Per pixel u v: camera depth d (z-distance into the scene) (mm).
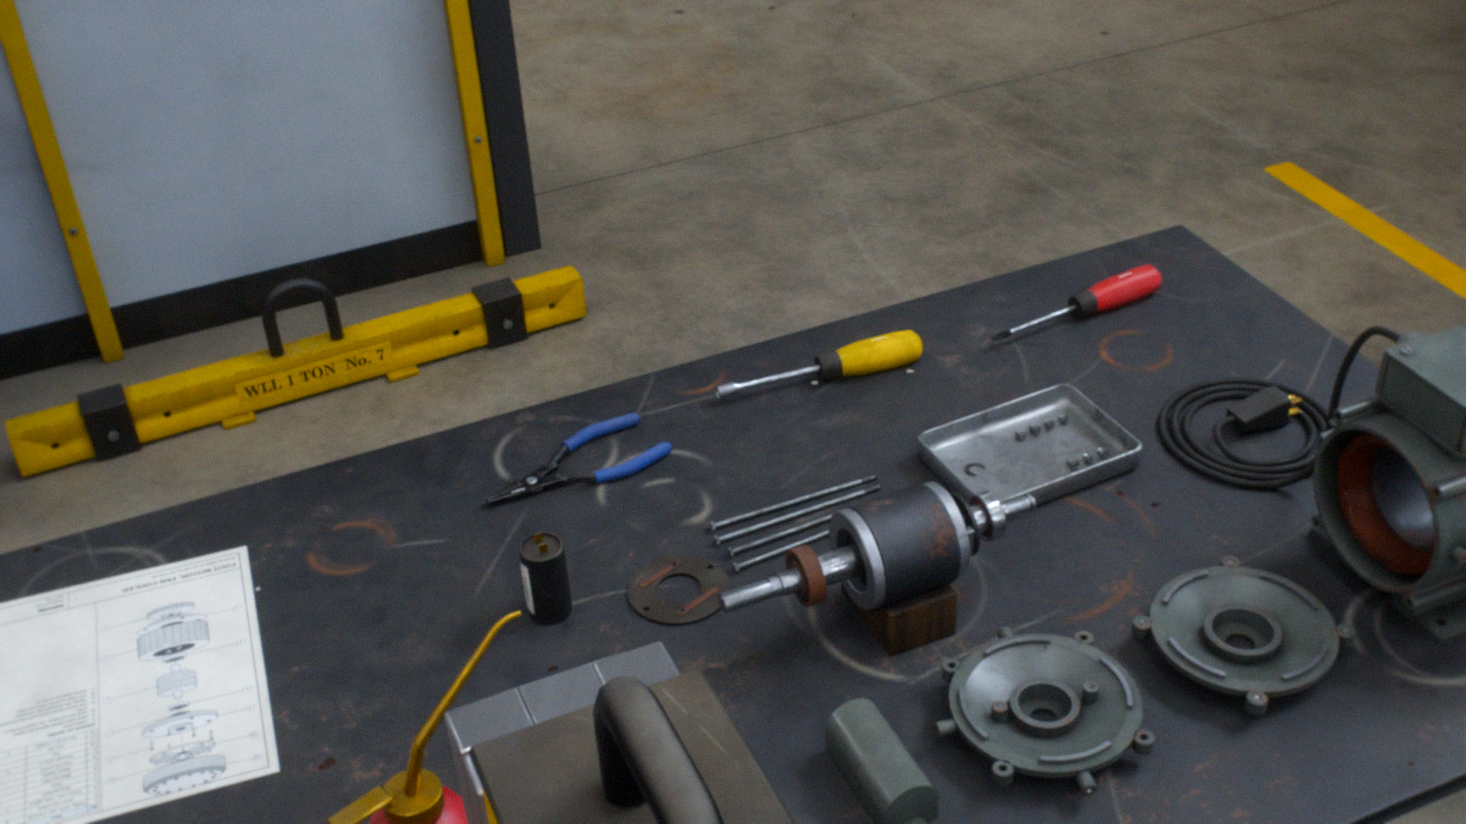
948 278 3460
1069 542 1418
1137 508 1451
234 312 3431
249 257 3385
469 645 1347
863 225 3657
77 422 3010
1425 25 4391
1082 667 1269
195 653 1353
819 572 1269
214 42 3129
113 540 1478
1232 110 4035
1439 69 4170
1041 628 1334
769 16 4638
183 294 3364
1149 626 1297
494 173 3495
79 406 3036
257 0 3120
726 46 4482
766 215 3713
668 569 1407
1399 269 3410
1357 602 1342
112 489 2996
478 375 3243
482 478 1527
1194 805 1180
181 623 1383
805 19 4609
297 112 3266
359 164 3376
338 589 1410
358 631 1367
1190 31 4427
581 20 4674
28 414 3022
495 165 3484
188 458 3063
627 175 3899
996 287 1757
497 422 1598
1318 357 1626
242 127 3237
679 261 3565
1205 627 1297
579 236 3673
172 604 1403
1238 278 1751
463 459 1552
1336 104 4036
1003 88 4192
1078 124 4010
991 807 1187
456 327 3258
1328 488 1361
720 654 1326
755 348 1683
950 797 1196
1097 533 1426
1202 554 1398
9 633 1382
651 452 1527
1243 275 1755
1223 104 4063
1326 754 1213
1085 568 1390
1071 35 4440
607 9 4732
